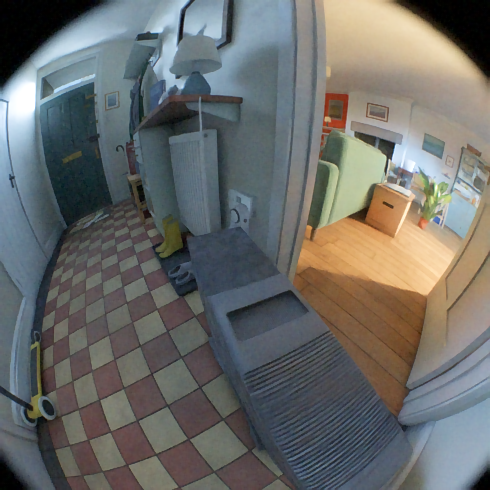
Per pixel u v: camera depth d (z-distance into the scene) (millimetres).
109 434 364
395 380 546
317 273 1059
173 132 867
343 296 925
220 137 619
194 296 914
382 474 76
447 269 703
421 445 207
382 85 1626
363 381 182
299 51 201
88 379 511
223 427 476
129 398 504
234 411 526
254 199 628
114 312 802
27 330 520
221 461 378
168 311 837
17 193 531
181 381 595
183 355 677
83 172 1494
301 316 264
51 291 853
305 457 121
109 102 1106
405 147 2547
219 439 441
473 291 340
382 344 692
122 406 471
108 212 1869
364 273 1070
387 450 101
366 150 1013
